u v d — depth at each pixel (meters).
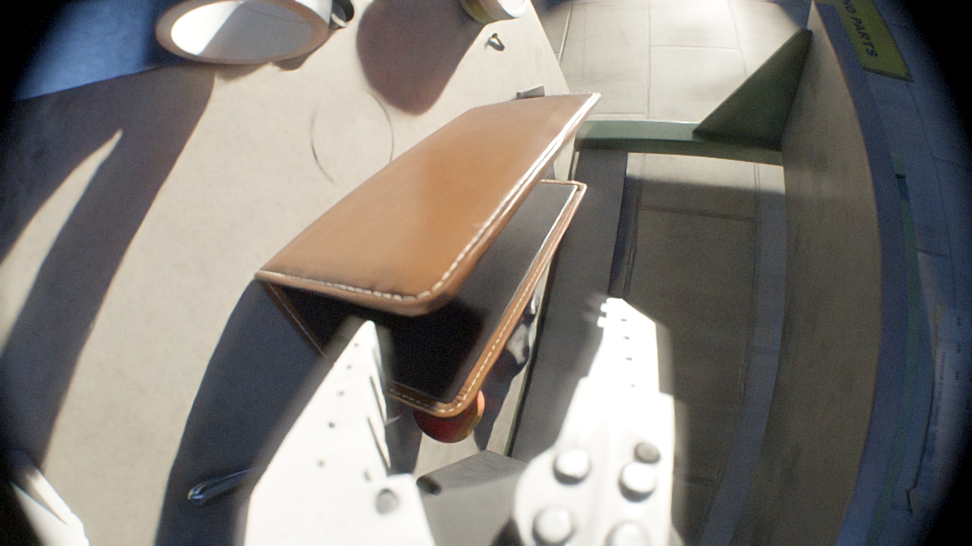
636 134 0.531
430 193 0.159
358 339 0.096
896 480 0.227
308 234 0.169
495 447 0.469
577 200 0.282
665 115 0.568
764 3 0.501
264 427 0.173
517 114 0.231
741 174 0.483
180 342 0.129
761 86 0.336
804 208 0.318
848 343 0.191
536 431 0.522
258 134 0.149
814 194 0.286
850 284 0.199
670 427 0.051
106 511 0.087
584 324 0.531
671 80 0.577
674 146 0.511
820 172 0.266
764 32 0.495
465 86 0.291
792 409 0.280
